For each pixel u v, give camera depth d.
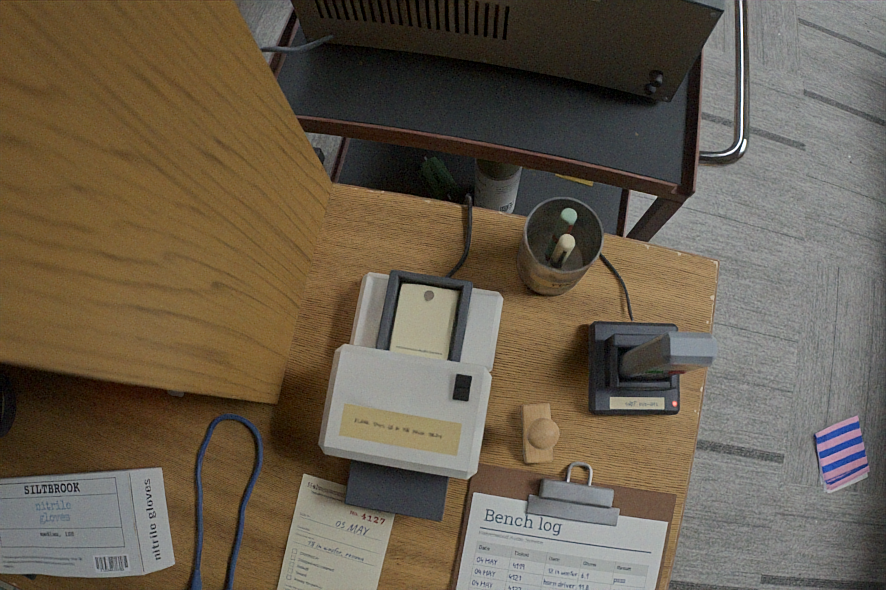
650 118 0.600
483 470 0.600
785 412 1.361
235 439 0.602
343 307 0.625
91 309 0.265
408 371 0.521
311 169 0.560
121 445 0.598
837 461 1.333
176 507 0.590
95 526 0.512
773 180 1.447
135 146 0.270
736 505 1.327
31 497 0.513
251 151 0.417
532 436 0.538
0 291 0.193
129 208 0.280
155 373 0.345
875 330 1.396
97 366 0.279
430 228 0.639
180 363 0.378
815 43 1.525
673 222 1.422
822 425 1.358
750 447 1.347
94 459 0.594
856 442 1.340
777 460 1.344
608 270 0.636
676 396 0.596
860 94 1.503
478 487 0.598
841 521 1.324
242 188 0.418
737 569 1.305
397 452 0.511
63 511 0.512
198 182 0.350
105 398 0.605
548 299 0.630
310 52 0.605
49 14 0.176
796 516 1.325
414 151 0.937
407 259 0.633
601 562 0.588
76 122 0.217
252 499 0.594
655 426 0.613
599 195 0.933
